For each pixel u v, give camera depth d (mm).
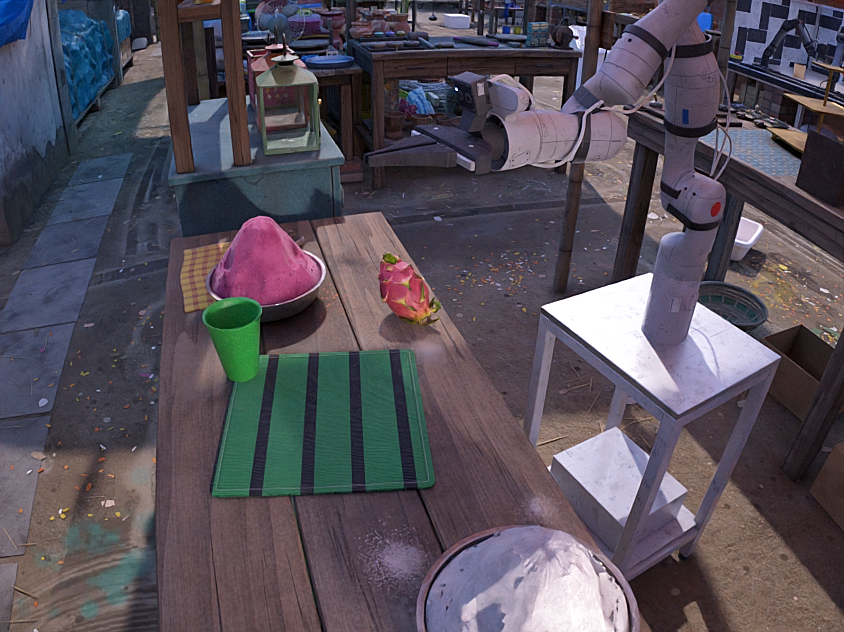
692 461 1769
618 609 500
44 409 1879
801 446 1629
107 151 4343
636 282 1352
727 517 1576
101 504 1566
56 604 1268
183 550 622
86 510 1541
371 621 564
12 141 3024
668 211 1040
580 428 1901
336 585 598
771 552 1459
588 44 2064
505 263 2827
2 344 2184
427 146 708
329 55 3552
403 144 716
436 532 667
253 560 619
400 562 626
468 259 2852
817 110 1680
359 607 577
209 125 1620
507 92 708
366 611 574
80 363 2110
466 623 480
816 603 1304
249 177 1338
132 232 3075
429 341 973
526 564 457
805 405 1887
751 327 2334
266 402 833
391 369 903
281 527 659
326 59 3464
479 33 3902
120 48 6985
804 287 2723
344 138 3515
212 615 557
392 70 3234
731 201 2472
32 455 1692
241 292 969
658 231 3193
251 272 967
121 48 7063
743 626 1276
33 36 3389
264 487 703
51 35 3778
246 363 848
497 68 3407
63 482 1619
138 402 1946
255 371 873
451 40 3651
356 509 686
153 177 3784
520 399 2019
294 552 631
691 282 1073
